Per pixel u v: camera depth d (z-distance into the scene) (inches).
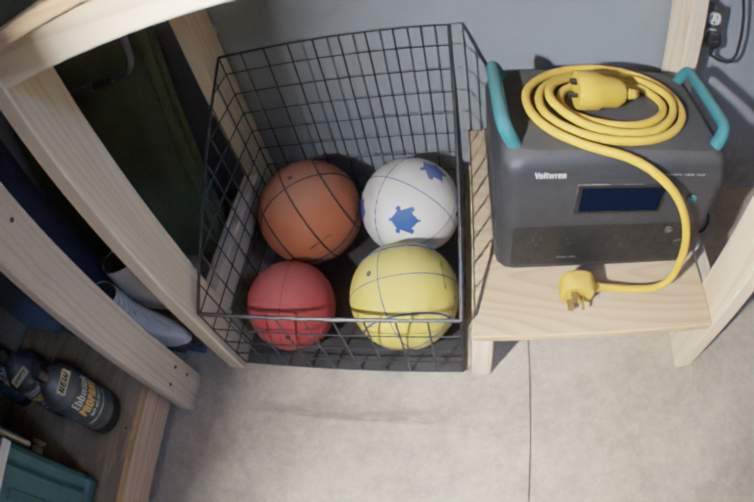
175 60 36.84
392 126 41.50
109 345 27.65
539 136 23.45
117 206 24.04
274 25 33.73
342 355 37.40
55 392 25.72
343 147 44.29
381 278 31.52
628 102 24.04
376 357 36.74
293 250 38.12
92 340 26.05
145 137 36.71
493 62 25.89
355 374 36.92
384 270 31.71
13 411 32.94
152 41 31.16
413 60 35.46
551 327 27.80
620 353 33.10
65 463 29.13
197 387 38.18
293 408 35.98
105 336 27.33
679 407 28.99
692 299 26.34
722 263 23.77
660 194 22.68
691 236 25.23
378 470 31.73
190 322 32.22
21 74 14.32
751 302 32.01
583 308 26.86
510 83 26.73
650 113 23.18
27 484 20.78
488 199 35.03
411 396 34.90
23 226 20.54
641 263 28.96
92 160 21.75
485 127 40.21
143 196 41.53
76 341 36.78
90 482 26.96
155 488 32.92
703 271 27.70
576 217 25.30
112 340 28.01
